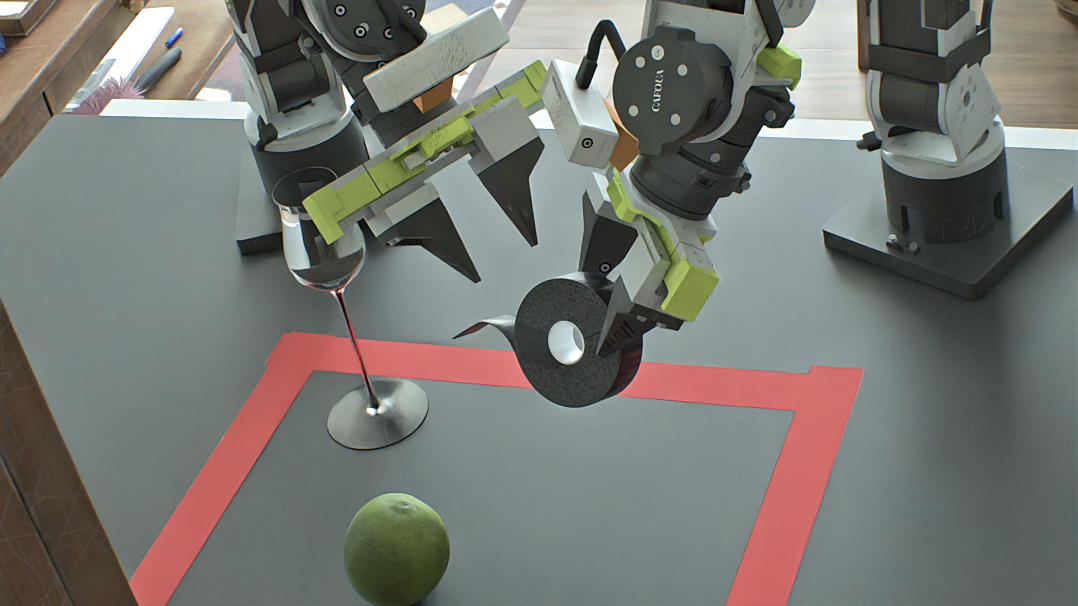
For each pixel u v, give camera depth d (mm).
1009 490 1333
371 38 1244
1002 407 1395
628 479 1414
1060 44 3086
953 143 1460
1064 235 1527
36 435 396
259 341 1620
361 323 1612
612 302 1258
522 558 1374
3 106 2629
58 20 2788
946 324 1475
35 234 1808
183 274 1713
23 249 1793
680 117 1159
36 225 1820
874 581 1295
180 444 1538
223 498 1480
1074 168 1589
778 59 1223
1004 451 1362
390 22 1241
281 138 1684
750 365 1482
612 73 3263
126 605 430
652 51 1166
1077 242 1518
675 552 1350
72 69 2830
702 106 1151
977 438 1377
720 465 1407
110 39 2920
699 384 1477
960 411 1401
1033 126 2933
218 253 1727
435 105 1295
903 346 1465
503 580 1361
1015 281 1497
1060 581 1262
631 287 1227
